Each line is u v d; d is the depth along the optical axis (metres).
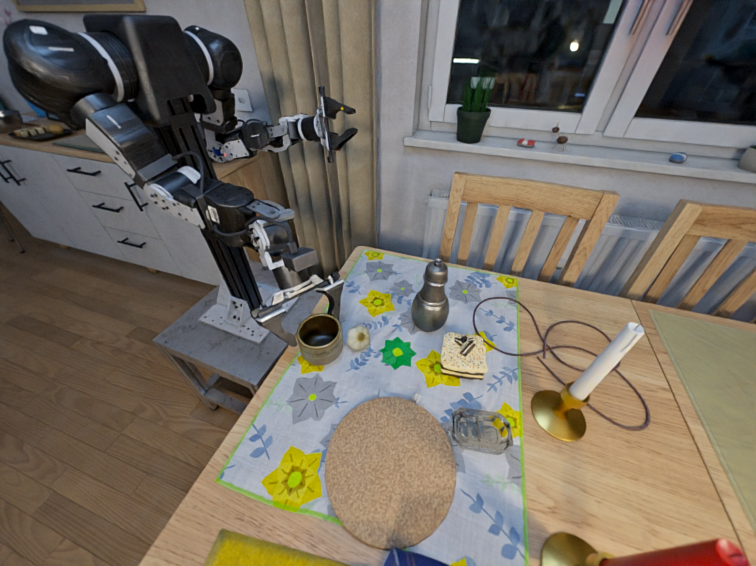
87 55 0.444
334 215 1.319
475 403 0.496
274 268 0.495
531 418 0.479
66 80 0.422
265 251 0.480
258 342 0.899
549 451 0.442
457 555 0.354
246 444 0.445
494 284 0.725
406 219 1.479
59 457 1.079
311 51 0.999
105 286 1.779
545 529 0.374
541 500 0.396
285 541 0.363
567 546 0.357
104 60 0.464
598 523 0.378
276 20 0.920
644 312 0.659
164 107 0.550
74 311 1.624
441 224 1.292
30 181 1.538
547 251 1.209
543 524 0.377
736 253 0.720
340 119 1.051
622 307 0.671
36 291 1.742
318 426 0.466
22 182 1.570
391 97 1.155
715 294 1.104
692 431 0.466
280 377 0.530
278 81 1.013
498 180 0.790
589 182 1.121
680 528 0.375
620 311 0.661
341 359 0.559
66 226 1.719
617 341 0.352
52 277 1.838
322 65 0.999
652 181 1.056
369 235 1.358
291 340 0.510
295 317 0.987
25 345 1.451
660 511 0.388
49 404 1.228
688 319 0.643
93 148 1.278
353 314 0.647
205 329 0.946
